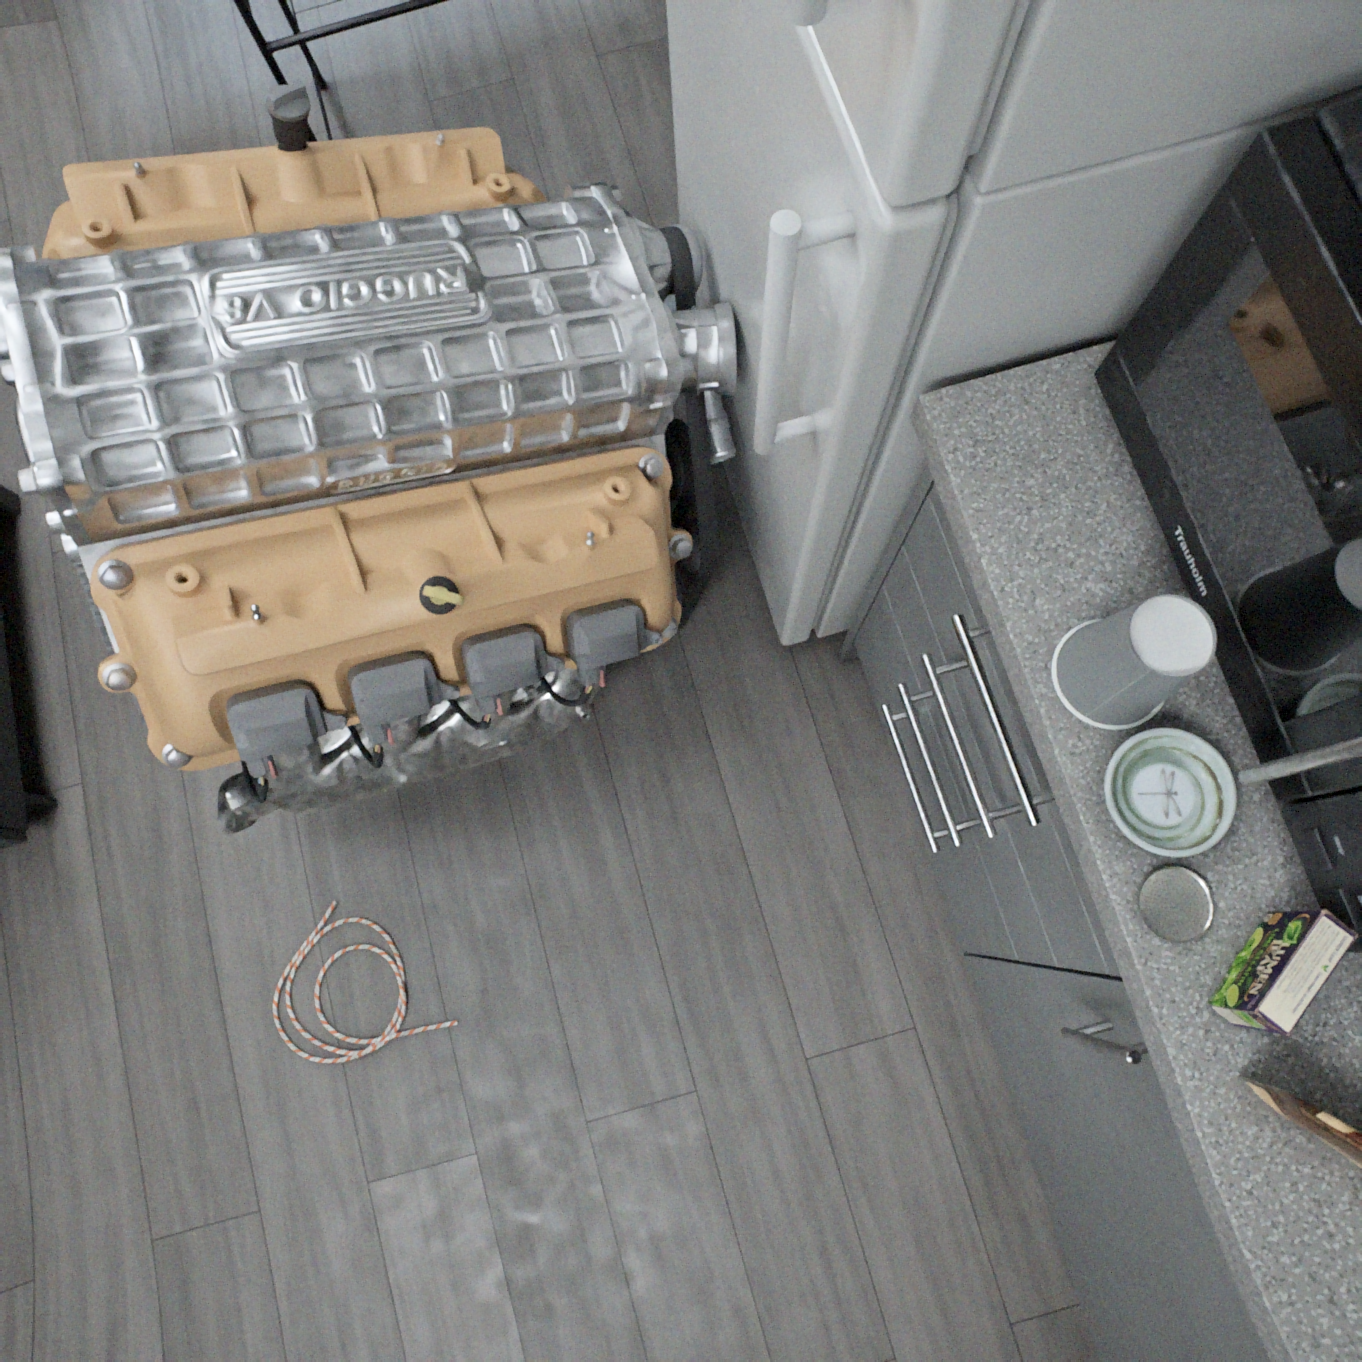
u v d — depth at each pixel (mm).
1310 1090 707
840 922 1628
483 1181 1563
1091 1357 1462
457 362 1113
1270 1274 682
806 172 786
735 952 1625
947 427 842
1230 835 752
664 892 1653
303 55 2099
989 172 630
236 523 1103
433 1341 1511
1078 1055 1058
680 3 1051
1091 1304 1285
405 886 1677
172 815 1726
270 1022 1636
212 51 2114
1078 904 934
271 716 1095
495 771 1715
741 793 1685
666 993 1615
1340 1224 687
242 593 1073
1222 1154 700
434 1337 1512
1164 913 740
